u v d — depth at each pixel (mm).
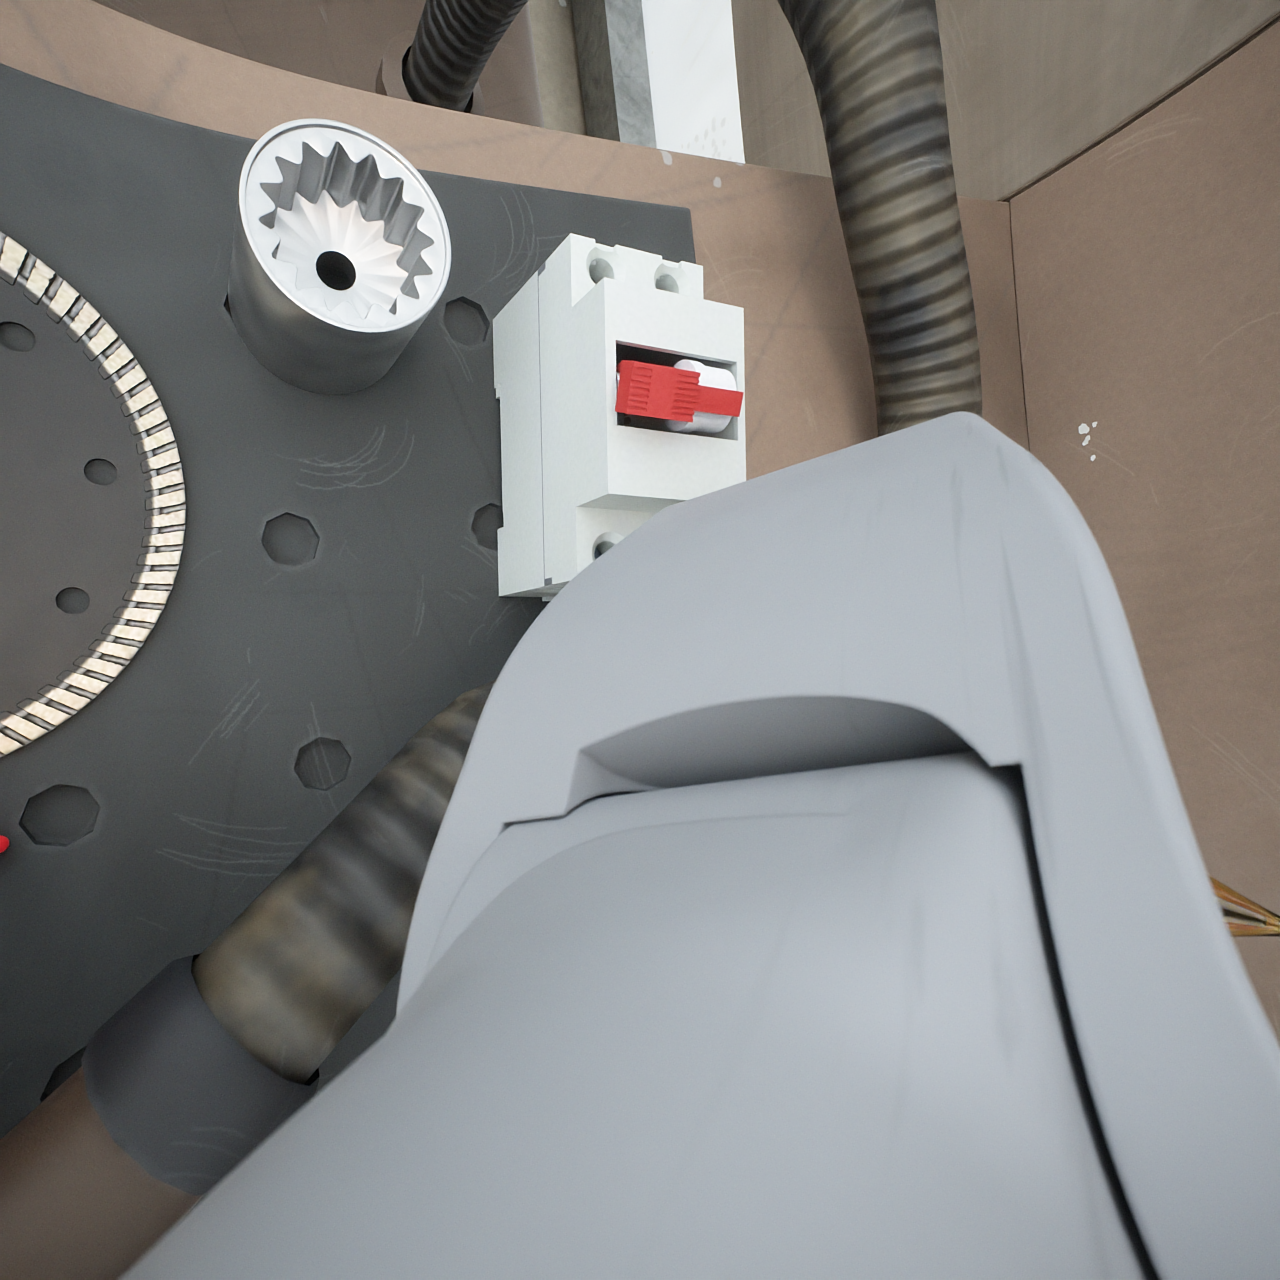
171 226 197
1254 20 284
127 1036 151
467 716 190
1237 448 287
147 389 192
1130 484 315
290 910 163
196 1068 146
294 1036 156
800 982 56
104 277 191
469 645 228
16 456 181
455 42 395
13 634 180
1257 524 284
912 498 107
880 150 243
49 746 184
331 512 212
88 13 197
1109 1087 62
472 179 232
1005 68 342
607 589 128
